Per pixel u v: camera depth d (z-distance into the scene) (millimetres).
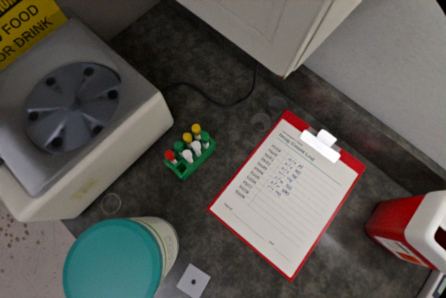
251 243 435
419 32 266
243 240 438
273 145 493
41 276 1223
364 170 482
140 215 453
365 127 423
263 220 448
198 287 411
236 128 508
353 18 311
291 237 439
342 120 454
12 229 1291
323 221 448
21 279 1216
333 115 462
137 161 484
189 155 383
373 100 388
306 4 108
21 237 1280
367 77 364
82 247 271
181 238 441
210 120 513
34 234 1285
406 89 332
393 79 335
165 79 543
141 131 399
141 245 272
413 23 264
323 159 484
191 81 541
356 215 455
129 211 455
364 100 402
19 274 1223
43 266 1238
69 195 358
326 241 441
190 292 409
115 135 349
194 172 479
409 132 383
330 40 362
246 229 443
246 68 553
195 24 576
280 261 427
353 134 461
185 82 533
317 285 419
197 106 523
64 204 365
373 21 296
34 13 408
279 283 419
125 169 457
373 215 444
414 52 287
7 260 1243
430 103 320
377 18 290
